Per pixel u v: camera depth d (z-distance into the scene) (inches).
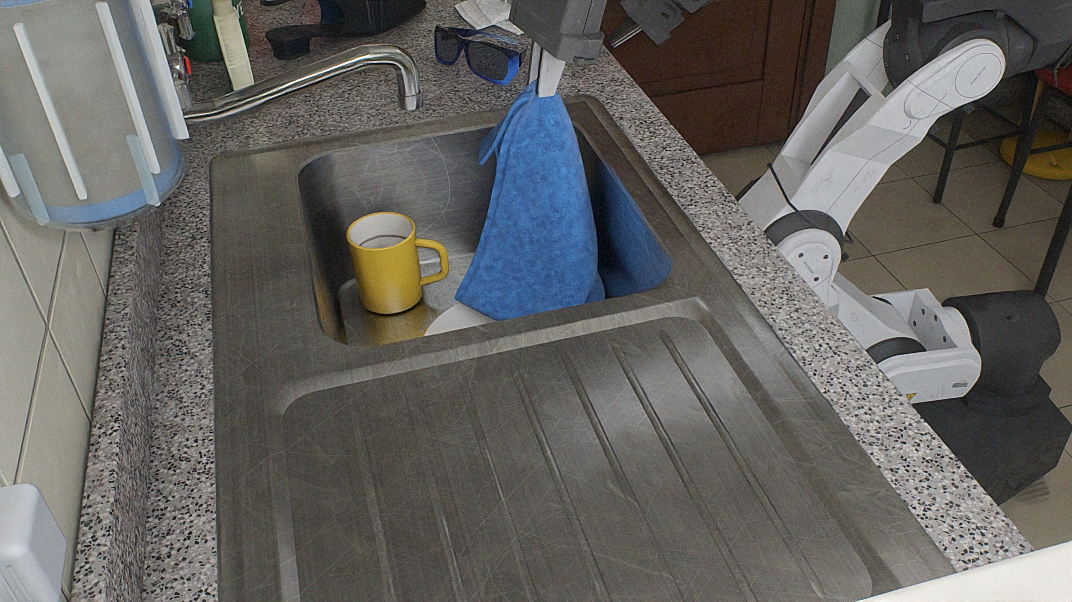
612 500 27.19
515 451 28.82
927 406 69.51
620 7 98.80
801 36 106.18
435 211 46.57
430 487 27.72
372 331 43.92
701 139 110.70
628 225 39.89
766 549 25.66
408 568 25.63
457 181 46.03
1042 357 67.06
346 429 29.83
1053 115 116.00
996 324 65.86
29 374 22.46
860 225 99.97
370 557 25.96
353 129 45.26
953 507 26.32
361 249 42.62
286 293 35.11
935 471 27.35
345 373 31.58
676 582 24.95
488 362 32.05
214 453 29.03
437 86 48.58
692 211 38.53
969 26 51.30
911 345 64.58
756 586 24.76
